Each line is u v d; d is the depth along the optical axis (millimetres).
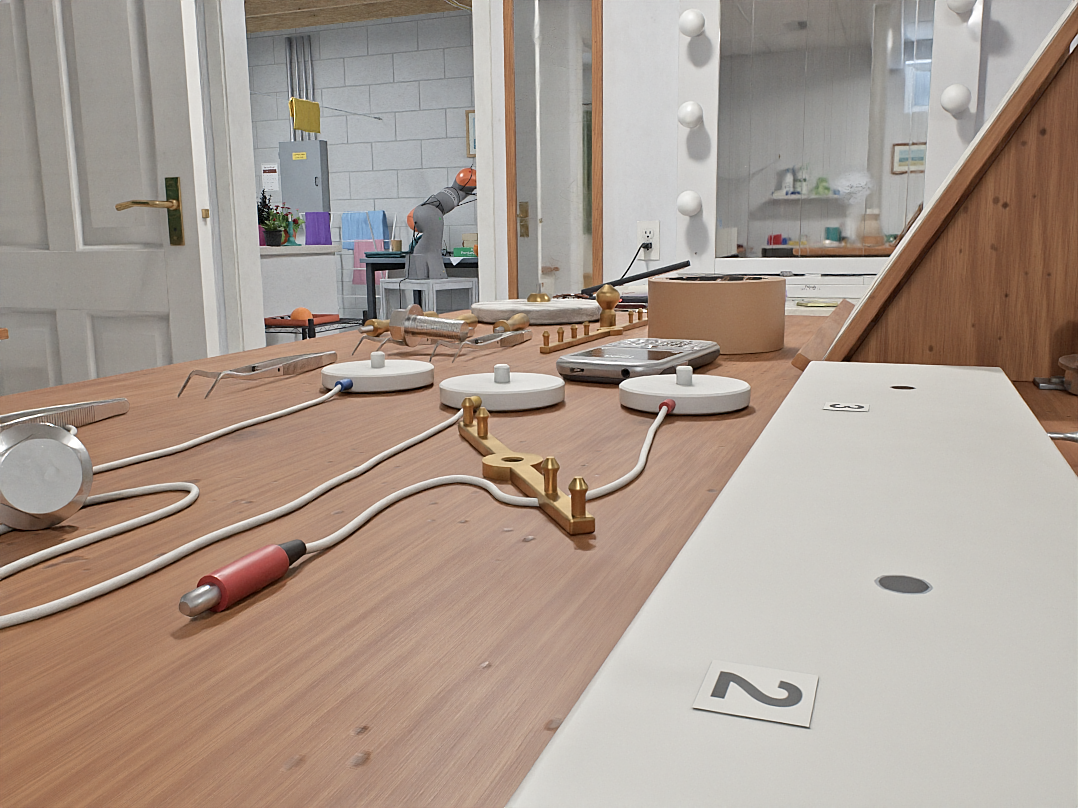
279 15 6627
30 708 173
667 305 667
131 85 2090
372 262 6197
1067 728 127
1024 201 506
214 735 163
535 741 160
